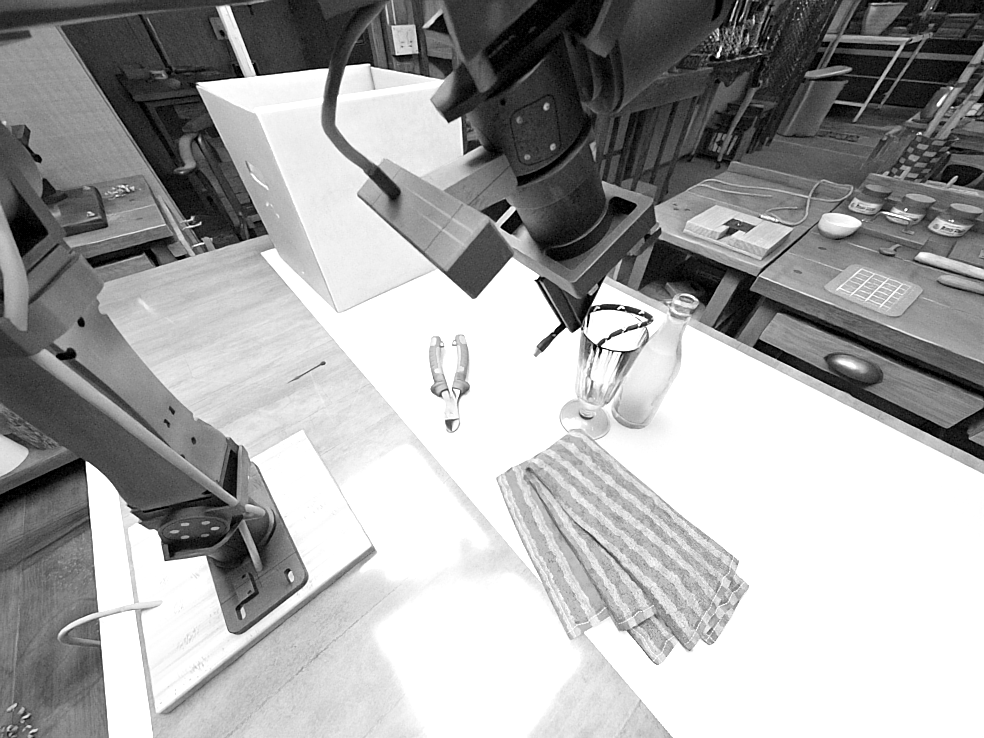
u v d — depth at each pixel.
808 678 0.327
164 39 3.120
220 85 0.633
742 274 0.890
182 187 3.369
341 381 0.586
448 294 0.754
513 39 0.161
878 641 0.345
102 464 0.234
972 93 1.016
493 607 0.367
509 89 0.156
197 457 0.276
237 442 0.506
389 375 0.593
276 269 0.829
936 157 1.080
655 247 1.235
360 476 0.469
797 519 0.426
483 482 0.461
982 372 0.606
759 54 2.836
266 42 3.536
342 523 0.412
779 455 0.485
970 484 0.455
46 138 1.111
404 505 0.442
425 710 0.315
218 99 0.558
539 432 0.513
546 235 0.232
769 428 0.515
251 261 0.856
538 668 0.334
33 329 0.161
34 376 0.181
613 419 0.528
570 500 0.410
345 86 0.760
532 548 0.402
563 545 0.398
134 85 2.613
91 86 1.113
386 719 0.311
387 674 0.331
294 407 0.549
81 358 0.190
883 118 5.018
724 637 0.348
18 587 1.078
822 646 0.343
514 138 0.175
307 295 0.755
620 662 0.336
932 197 1.019
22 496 1.276
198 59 3.310
